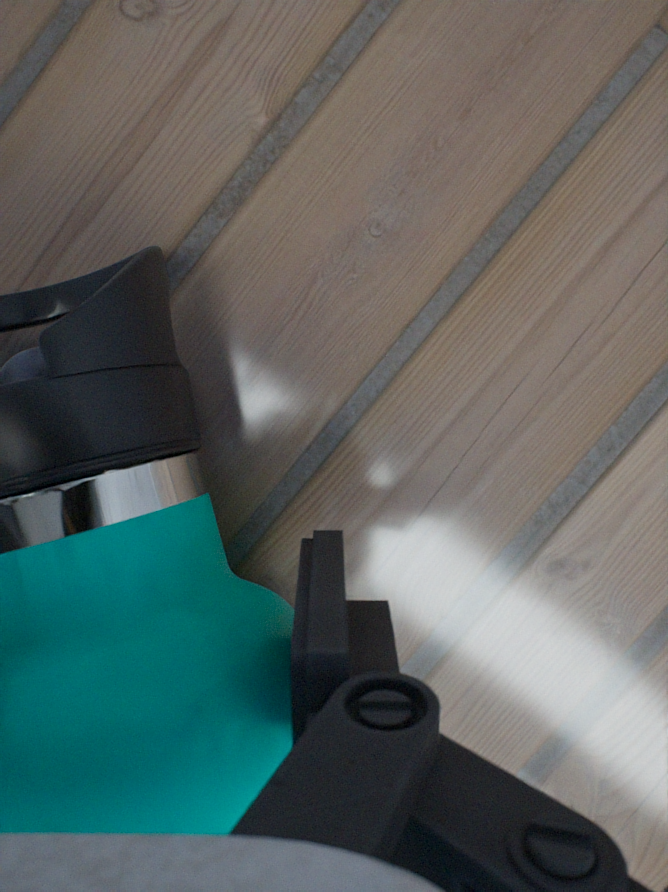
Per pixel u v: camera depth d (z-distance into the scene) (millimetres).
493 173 158
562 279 160
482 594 168
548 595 168
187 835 53
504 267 160
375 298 161
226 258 160
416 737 73
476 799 72
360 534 167
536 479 165
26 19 155
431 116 157
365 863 51
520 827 68
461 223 159
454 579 168
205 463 166
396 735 73
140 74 156
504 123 157
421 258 160
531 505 166
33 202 159
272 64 156
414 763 69
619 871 64
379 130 157
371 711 79
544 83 156
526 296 161
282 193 159
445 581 168
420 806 71
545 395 163
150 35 155
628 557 167
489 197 158
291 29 155
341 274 161
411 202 159
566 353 162
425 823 69
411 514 166
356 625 105
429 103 156
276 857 51
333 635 87
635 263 160
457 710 172
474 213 159
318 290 161
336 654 84
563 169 158
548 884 62
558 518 166
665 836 175
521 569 168
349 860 51
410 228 159
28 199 159
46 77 156
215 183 159
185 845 52
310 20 155
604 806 174
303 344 162
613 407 163
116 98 157
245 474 166
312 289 161
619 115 156
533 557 167
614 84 155
